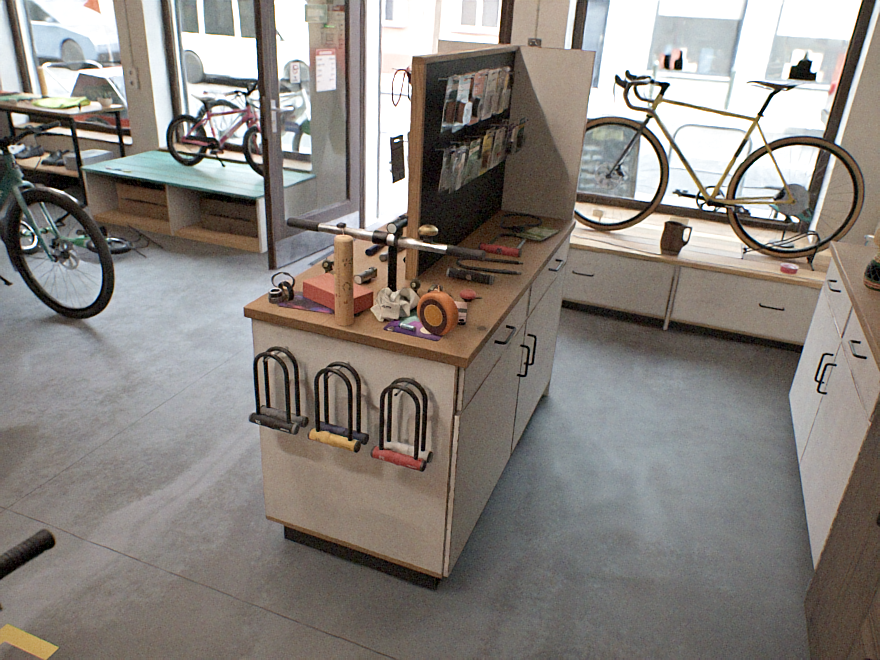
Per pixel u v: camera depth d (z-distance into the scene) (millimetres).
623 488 2709
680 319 4008
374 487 2074
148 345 3584
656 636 2073
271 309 1964
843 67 4066
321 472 2133
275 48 4120
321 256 4931
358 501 2121
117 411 3016
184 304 4070
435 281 2226
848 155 3665
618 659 1992
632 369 3617
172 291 4235
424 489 2003
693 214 4687
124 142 5990
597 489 2695
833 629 1777
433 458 1946
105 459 2708
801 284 3683
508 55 2689
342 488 2126
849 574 1745
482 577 2250
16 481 2563
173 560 2249
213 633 2002
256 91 5247
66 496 2502
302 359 1986
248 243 4993
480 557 2331
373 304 2033
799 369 3136
